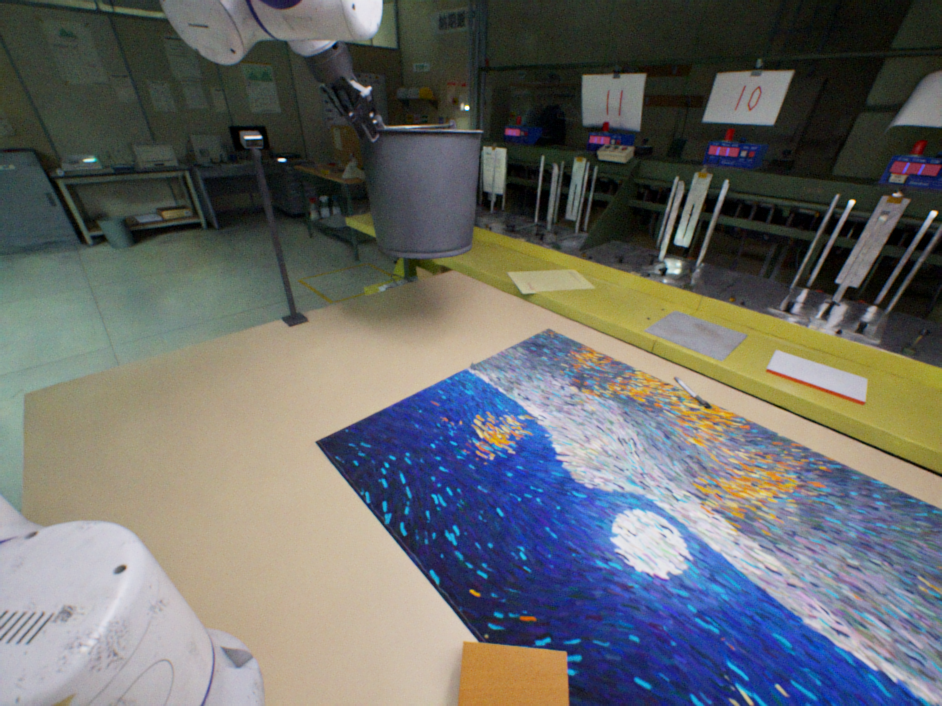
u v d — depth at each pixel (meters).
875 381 1.145
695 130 3.789
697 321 1.429
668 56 3.736
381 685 0.476
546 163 2.315
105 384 0.947
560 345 1.165
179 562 0.593
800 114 3.129
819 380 1.118
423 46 5.843
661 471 0.770
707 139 3.746
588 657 0.506
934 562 0.628
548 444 0.822
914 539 0.662
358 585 0.573
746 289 1.552
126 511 0.662
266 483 0.719
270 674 0.481
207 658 0.385
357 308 1.333
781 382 1.126
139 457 0.761
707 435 0.860
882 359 1.182
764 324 1.371
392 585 0.574
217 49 0.518
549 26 4.429
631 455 0.803
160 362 1.031
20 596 0.282
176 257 4.087
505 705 0.431
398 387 0.972
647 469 0.773
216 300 3.261
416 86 6.234
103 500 0.679
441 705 0.462
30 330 2.768
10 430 1.955
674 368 1.081
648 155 2.091
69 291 3.321
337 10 0.468
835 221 1.696
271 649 0.503
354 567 0.595
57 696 0.247
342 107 0.765
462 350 1.127
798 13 3.021
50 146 4.181
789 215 1.649
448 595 0.564
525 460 0.783
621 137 2.076
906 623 0.551
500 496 0.709
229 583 0.570
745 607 0.563
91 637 0.264
